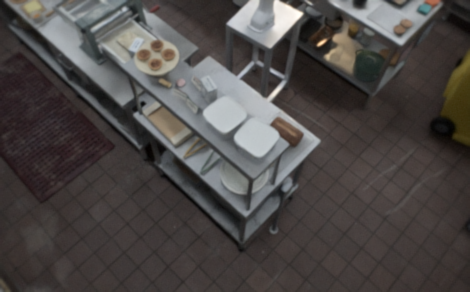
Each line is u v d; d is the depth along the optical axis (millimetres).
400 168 3605
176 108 2256
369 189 3506
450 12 4372
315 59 4196
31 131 3759
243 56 4213
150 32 3018
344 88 4022
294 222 3364
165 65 2274
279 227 3343
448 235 3314
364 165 3616
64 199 3455
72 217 3379
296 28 3331
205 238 3297
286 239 3296
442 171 3591
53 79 4065
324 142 3727
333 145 3712
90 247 3260
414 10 3271
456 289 3113
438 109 3904
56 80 4058
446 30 4395
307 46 3955
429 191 3499
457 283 3134
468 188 3513
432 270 3182
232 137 2168
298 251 3250
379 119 3849
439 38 4340
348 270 3180
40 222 3358
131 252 3241
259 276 3156
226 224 3104
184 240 3289
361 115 3870
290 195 3391
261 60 4188
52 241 3282
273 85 4036
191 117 2228
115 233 3316
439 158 3652
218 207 3169
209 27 4407
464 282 3140
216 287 3115
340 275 3161
